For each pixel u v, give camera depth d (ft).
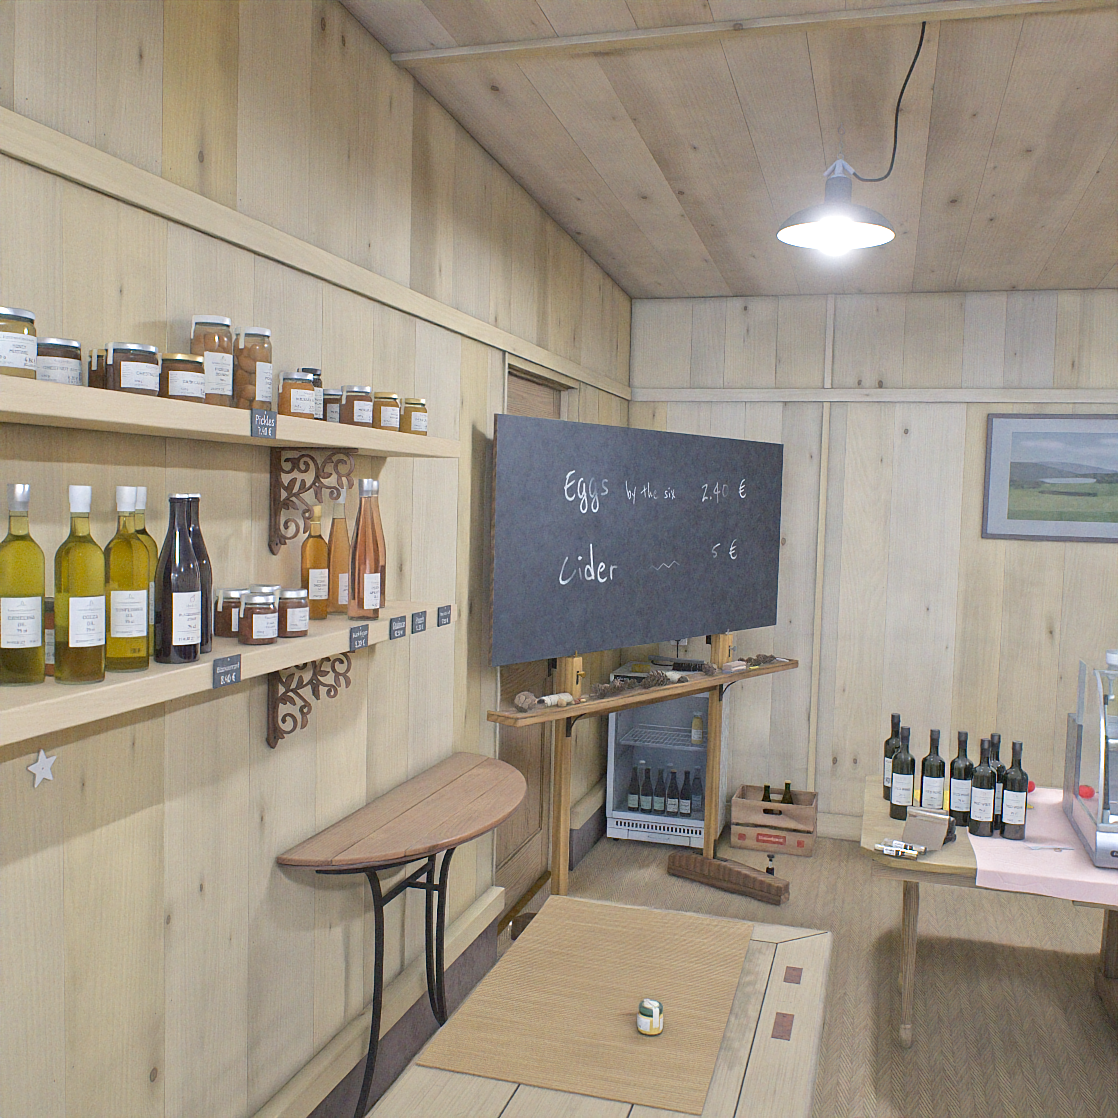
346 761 9.458
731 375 18.532
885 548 17.967
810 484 18.257
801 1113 5.451
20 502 5.339
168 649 6.127
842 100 10.257
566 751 13.240
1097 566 17.065
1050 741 17.397
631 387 19.038
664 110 10.681
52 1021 6.132
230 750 7.739
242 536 7.768
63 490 6.051
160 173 6.717
